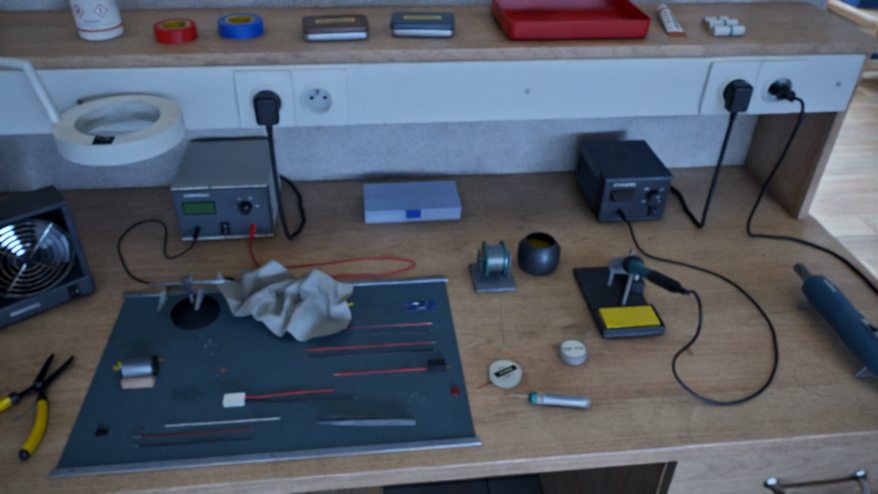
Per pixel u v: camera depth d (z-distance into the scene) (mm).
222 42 985
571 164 1372
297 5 1138
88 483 761
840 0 3703
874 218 2672
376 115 1022
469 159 1340
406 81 997
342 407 856
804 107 995
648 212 1214
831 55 1050
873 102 3627
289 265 1099
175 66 954
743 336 982
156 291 1033
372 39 1009
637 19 1067
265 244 1145
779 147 1285
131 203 1242
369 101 1008
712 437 832
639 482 994
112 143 826
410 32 1015
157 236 1158
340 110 1000
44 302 984
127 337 951
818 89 1079
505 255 1034
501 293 1051
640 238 1183
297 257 1117
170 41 971
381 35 1025
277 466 785
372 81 991
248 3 1128
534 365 926
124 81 951
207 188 1098
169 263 1096
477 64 994
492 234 1184
